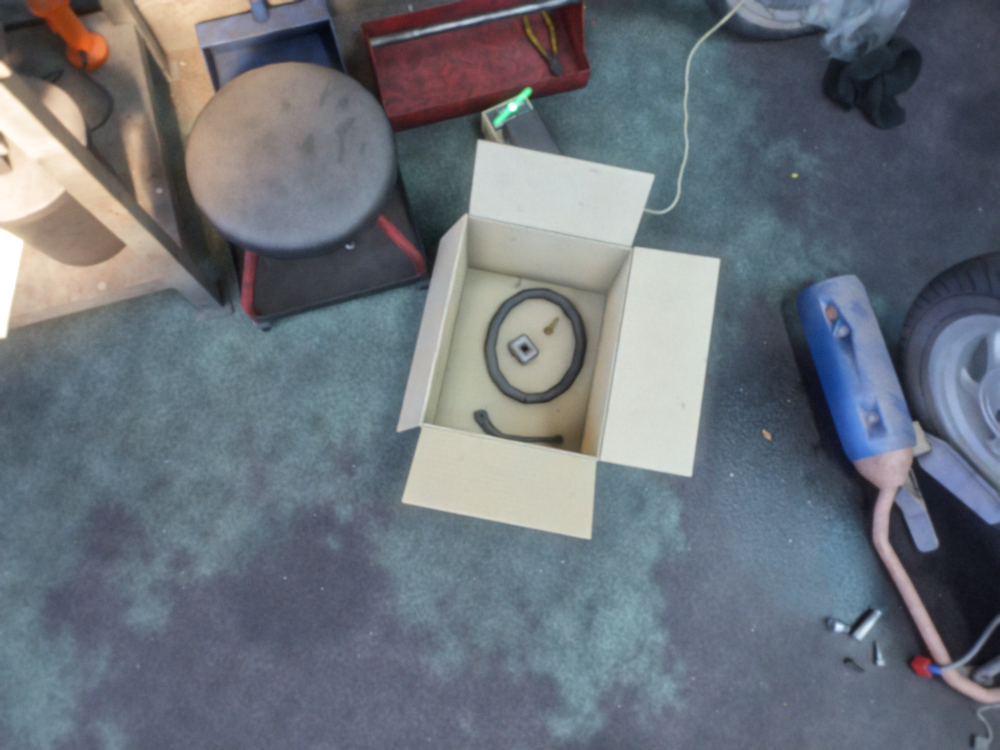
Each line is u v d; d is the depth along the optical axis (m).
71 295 1.224
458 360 1.412
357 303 1.432
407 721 1.270
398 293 1.440
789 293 1.479
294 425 1.374
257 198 1.107
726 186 1.525
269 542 1.325
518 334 1.429
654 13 1.610
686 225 1.501
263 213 1.102
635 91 1.564
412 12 1.513
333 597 1.310
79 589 1.292
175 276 1.232
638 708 1.293
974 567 1.375
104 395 1.369
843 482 1.399
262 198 1.107
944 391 1.323
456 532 1.345
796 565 1.360
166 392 1.376
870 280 1.494
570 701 1.290
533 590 1.329
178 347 1.396
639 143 1.537
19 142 0.817
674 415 1.157
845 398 1.336
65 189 1.014
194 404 1.374
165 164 1.295
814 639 1.333
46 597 1.287
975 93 1.604
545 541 1.349
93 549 1.308
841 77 1.516
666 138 1.543
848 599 1.351
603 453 1.151
